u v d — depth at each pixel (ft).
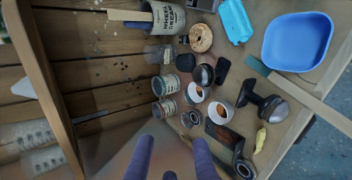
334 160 3.080
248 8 1.116
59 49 1.572
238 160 1.489
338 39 0.788
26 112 1.635
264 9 1.033
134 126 2.533
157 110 2.392
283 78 1.032
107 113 2.259
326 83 0.871
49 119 1.120
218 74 1.379
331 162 3.129
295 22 0.891
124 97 2.337
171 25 1.614
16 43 0.833
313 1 0.829
